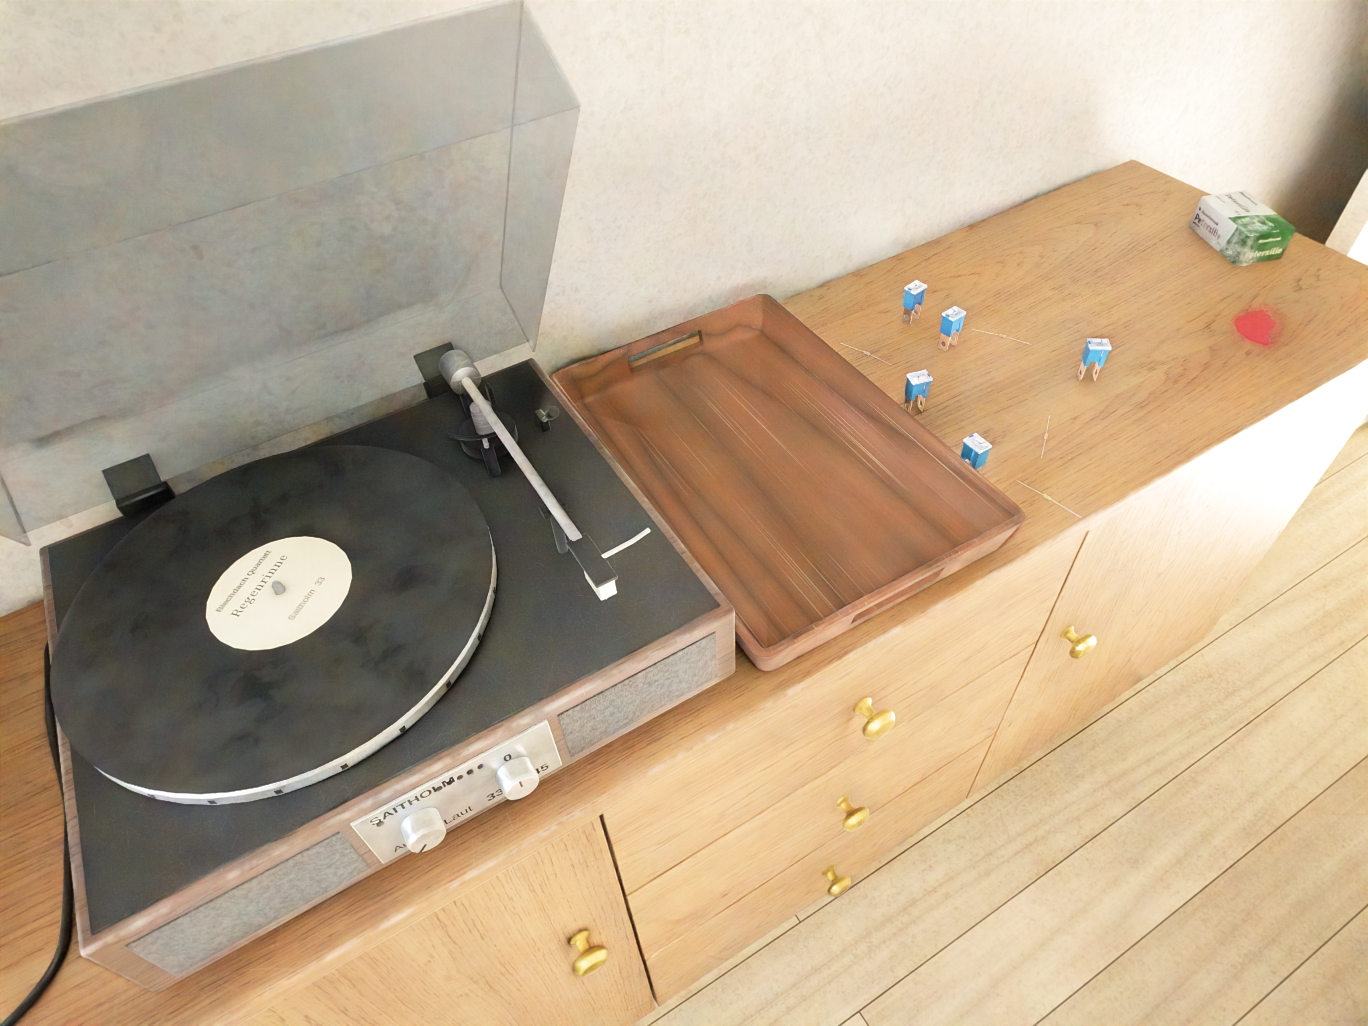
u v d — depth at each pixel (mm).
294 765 515
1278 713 1543
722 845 840
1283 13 1195
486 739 545
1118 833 1416
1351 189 1656
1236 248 1004
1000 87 1004
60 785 637
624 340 950
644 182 837
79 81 567
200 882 493
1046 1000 1260
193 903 492
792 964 1311
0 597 764
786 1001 1277
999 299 993
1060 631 974
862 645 689
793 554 748
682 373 923
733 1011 1272
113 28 559
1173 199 1119
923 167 1021
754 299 944
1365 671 1590
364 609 591
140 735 534
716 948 1066
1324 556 1770
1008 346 934
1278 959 1280
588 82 745
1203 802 1443
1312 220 1653
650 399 897
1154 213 1099
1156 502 866
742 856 893
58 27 545
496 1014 810
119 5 554
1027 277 1019
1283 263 1010
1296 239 1042
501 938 705
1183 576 1102
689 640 595
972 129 1023
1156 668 1374
